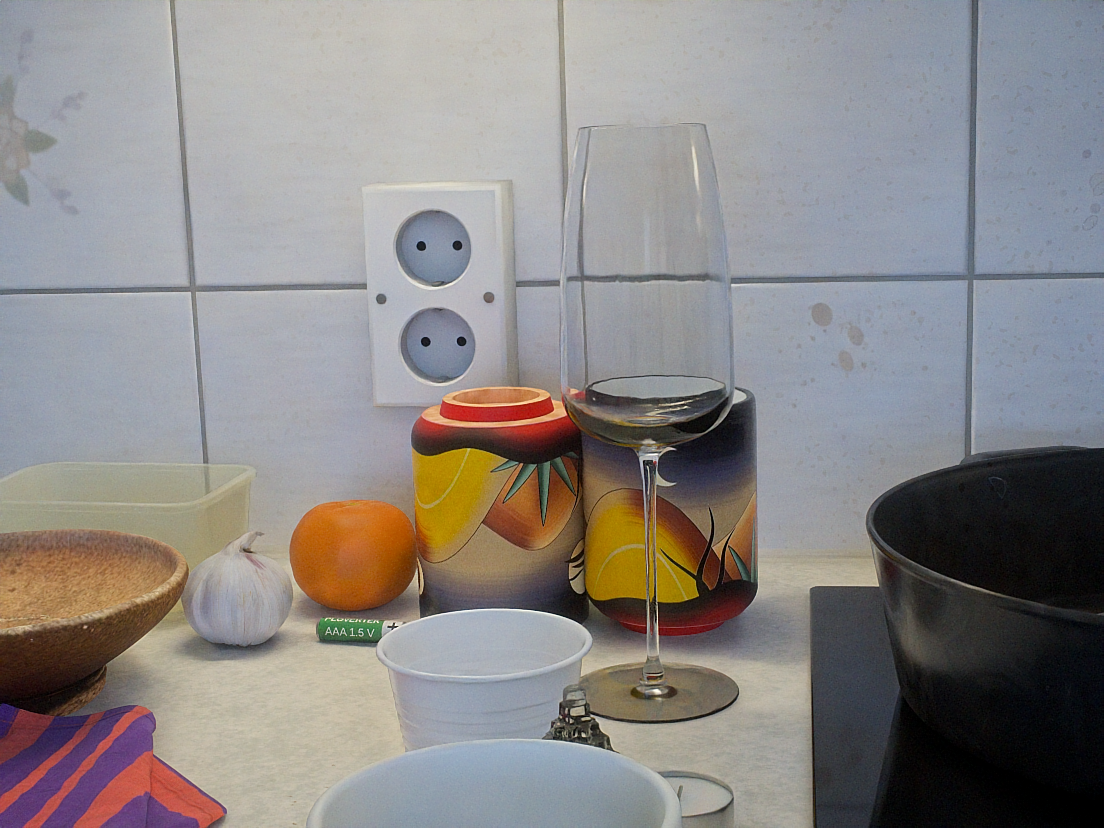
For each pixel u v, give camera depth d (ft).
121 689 2.437
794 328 2.900
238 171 2.983
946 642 2.014
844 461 2.932
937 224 2.831
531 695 1.732
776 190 2.857
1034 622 1.879
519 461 2.528
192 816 1.950
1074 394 2.853
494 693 1.718
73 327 3.084
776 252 2.877
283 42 2.927
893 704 2.243
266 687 2.426
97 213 3.035
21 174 3.041
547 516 2.563
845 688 2.307
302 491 3.083
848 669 2.380
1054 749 1.921
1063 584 2.603
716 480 2.505
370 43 2.906
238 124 2.966
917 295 2.860
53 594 2.579
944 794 1.960
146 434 3.105
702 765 2.101
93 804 1.961
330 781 2.090
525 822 1.339
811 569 2.916
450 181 2.917
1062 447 2.702
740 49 2.820
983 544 2.551
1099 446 2.864
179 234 3.021
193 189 3.001
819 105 2.820
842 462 2.933
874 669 2.377
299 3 2.910
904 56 2.785
